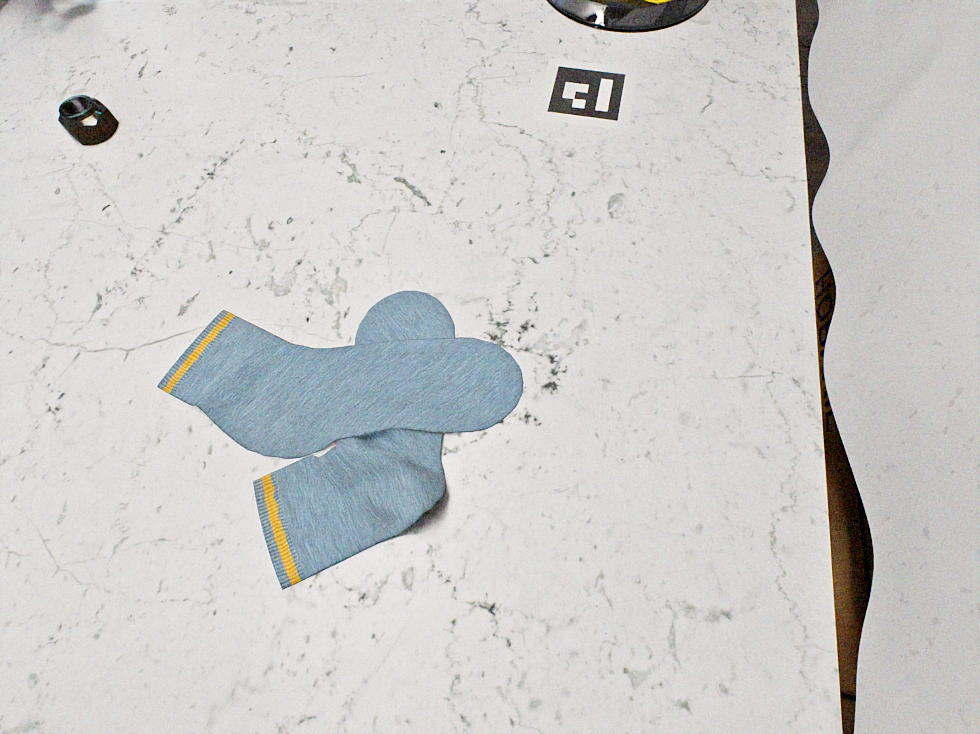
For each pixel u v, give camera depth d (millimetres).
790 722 309
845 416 374
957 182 313
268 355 413
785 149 498
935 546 296
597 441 383
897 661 292
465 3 605
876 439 343
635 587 341
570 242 459
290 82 556
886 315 345
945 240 312
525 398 398
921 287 319
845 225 418
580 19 580
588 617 335
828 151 1538
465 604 340
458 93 542
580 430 387
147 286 450
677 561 347
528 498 367
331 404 395
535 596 341
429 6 605
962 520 279
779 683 317
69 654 333
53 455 389
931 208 332
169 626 339
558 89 540
